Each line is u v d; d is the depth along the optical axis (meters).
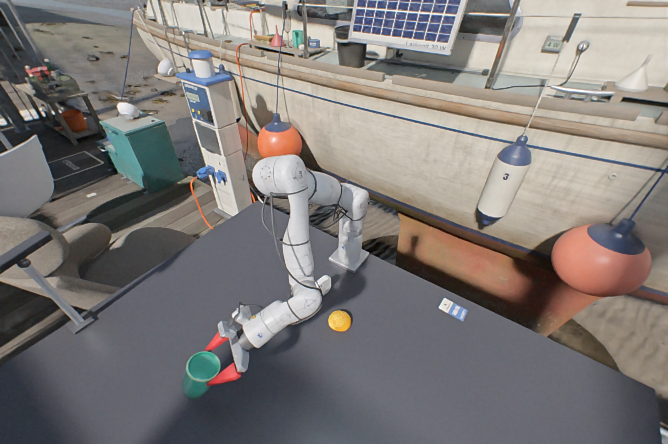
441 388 0.873
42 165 1.959
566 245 1.411
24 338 1.764
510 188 1.437
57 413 0.821
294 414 0.818
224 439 0.775
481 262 2.745
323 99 1.975
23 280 1.075
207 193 2.904
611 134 1.213
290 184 0.650
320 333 0.999
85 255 1.701
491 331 1.013
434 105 1.535
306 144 2.446
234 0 4.357
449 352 0.955
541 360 0.941
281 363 0.923
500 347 0.970
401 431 0.791
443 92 1.506
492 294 2.757
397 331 1.008
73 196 2.840
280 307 0.749
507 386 0.881
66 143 3.675
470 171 1.651
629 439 0.790
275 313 0.749
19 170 1.797
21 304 1.938
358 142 2.014
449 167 1.713
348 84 1.776
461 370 0.913
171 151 2.883
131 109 2.650
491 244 2.198
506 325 1.031
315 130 2.218
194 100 2.015
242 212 1.494
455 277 2.907
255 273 1.194
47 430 0.792
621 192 1.329
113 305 1.077
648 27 1.359
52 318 1.862
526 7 1.546
